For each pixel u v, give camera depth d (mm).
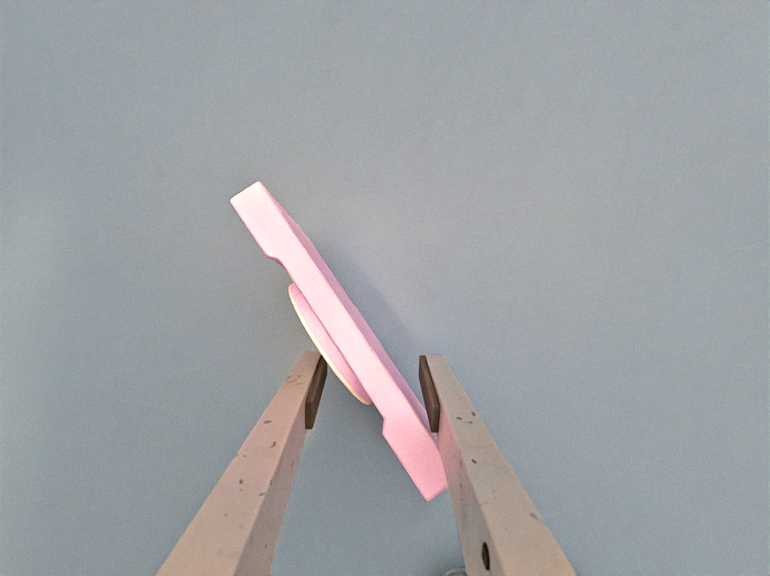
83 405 181
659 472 169
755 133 187
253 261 188
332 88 198
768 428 169
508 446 172
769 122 187
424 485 101
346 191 191
